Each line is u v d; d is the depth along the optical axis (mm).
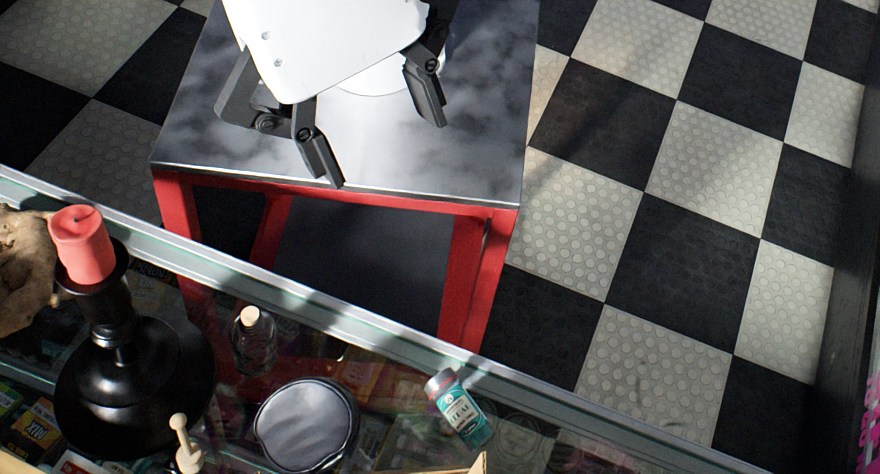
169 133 1126
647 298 2096
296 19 534
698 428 1937
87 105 2056
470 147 1218
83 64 2117
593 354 1982
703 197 2307
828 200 2398
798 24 2788
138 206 1941
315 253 1715
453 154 1205
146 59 2165
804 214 2351
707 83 2549
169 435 843
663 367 2003
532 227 2137
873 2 2937
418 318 1686
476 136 1231
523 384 968
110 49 2158
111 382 810
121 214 976
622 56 2534
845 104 2627
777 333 2121
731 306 2136
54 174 1940
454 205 1184
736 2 2781
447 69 1289
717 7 2748
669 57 2575
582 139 2328
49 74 2080
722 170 2374
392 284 1714
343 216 1775
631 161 2322
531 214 2158
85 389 807
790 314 2161
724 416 1967
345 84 1221
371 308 1676
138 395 814
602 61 2505
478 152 1217
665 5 2699
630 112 2419
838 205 2395
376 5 564
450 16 620
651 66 2537
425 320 1687
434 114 622
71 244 652
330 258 1716
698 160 2376
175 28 2238
